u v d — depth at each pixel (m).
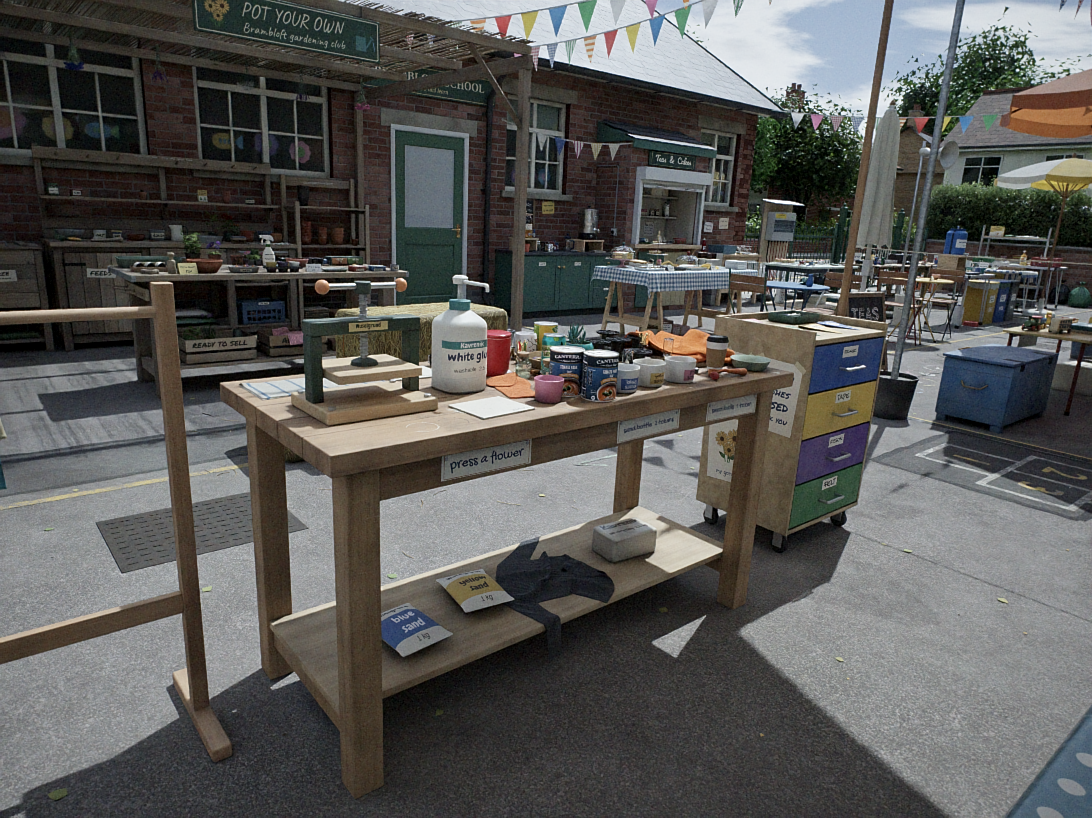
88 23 5.093
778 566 2.709
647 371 1.914
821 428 2.721
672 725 1.827
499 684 1.954
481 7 8.821
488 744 1.732
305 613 1.920
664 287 7.224
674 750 1.741
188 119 6.499
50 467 3.341
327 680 1.654
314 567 2.537
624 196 9.370
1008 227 15.520
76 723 1.737
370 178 7.708
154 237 6.266
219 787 1.568
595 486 3.427
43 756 1.630
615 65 9.392
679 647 2.163
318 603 2.309
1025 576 2.723
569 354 1.759
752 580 2.592
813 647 2.196
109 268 4.719
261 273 4.713
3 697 1.814
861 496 3.461
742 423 2.259
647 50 10.707
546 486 3.398
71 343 5.793
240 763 1.637
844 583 2.603
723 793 1.617
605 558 2.303
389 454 1.366
